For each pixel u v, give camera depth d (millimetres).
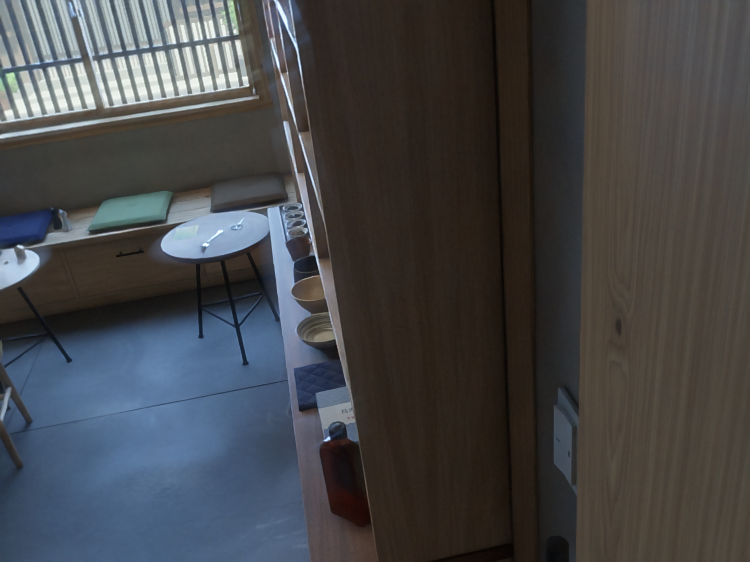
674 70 446
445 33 894
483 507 1261
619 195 549
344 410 1560
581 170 721
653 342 538
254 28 3823
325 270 1598
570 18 683
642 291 540
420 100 926
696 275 463
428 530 1263
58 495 2681
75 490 2695
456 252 1031
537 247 892
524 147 852
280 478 2630
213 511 2524
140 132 3964
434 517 1251
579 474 753
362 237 996
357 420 1132
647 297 534
